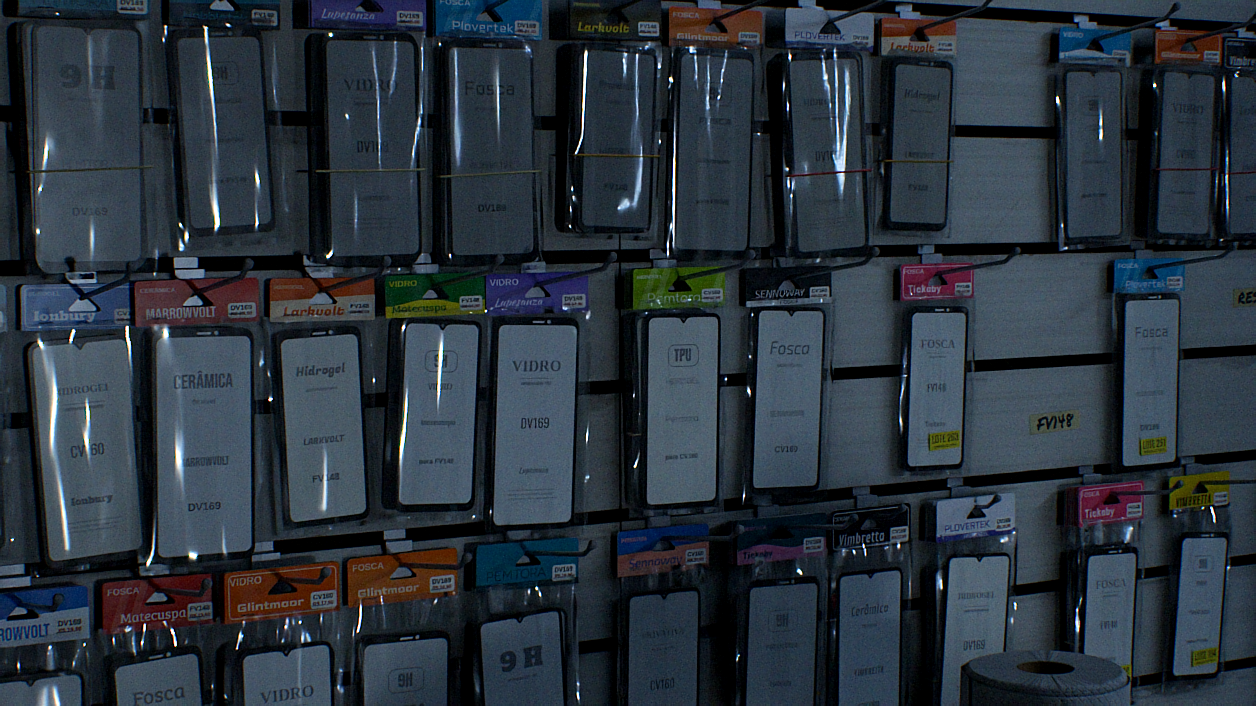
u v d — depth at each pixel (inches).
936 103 66.13
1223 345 74.43
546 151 59.57
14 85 51.64
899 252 67.34
